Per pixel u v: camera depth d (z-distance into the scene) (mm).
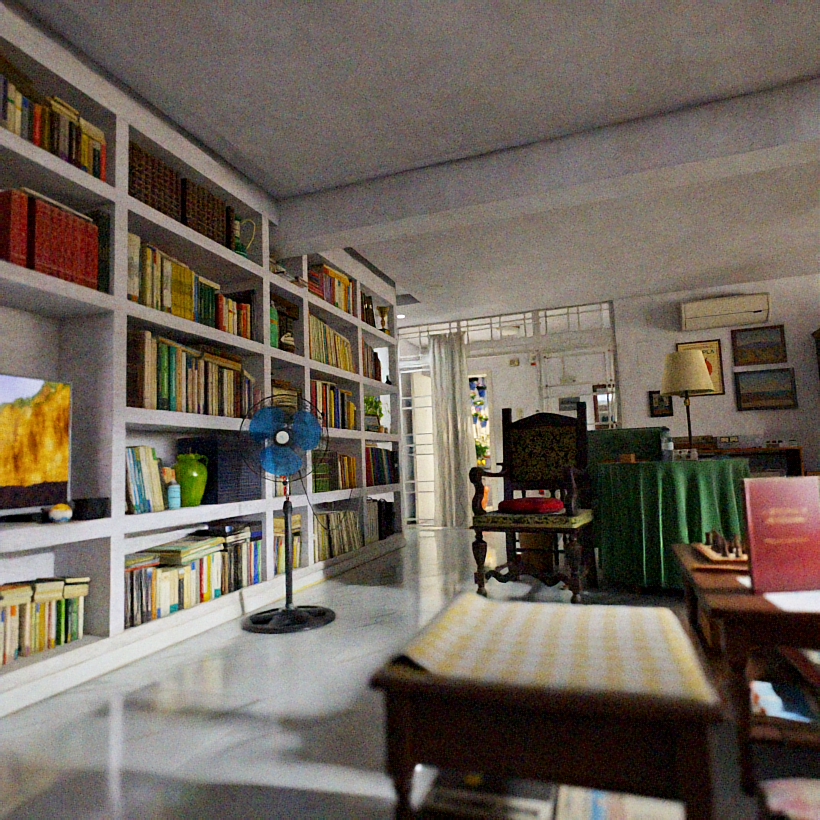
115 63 2387
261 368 3379
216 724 1711
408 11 2063
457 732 847
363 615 2899
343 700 1850
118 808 1297
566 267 5093
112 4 1981
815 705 1334
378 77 2407
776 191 3761
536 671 845
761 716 1306
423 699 868
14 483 2028
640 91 2567
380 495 6592
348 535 4272
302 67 2329
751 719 1265
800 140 2662
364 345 4840
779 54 2362
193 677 2112
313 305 4054
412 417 7491
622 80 2487
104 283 2363
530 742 811
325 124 2721
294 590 3494
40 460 2126
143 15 2034
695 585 1490
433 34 2178
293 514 3728
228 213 3208
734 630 1272
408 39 2198
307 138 2830
